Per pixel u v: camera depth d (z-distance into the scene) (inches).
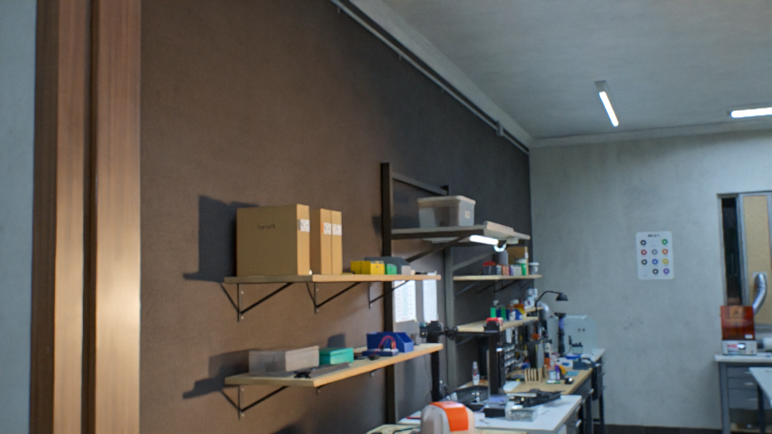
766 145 255.56
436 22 152.48
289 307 105.95
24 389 32.86
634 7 146.57
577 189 277.08
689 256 261.78
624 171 271.57
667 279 263.81
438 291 170.59
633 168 270.53
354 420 124.39
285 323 104.66
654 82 203.44
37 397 32.17
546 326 262.11
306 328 110.37
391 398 137.31
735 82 205.40
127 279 36.42
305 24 115.25
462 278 177.35
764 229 255.18
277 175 104.74
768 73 196.97
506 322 194.72
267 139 102.69
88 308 33.94
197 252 86.51
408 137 156.96
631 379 265.74
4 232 33.92
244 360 94.49
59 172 32.77
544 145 282.02
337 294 112.41
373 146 138.54
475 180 207.03
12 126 34.20
